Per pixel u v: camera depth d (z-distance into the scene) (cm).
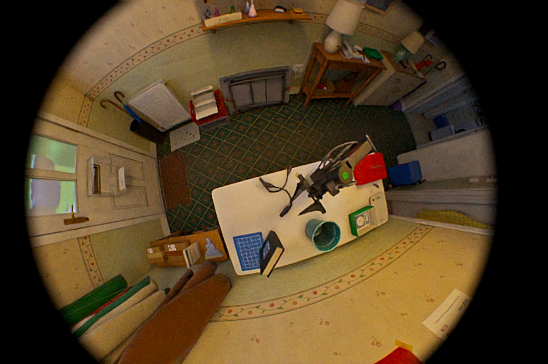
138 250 84.3
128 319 24.7
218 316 38.6
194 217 139.0
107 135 69.0
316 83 99.3
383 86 94.9
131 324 24.4
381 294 26.8
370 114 145.9
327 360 15.3
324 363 14.8
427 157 93.1
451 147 59.8
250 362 19.0
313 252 65.1
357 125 144.7
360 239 67.0
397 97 114.4
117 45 29.7
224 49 68.4
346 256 57.5
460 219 45.3
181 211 139.2
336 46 58.7
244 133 143.1
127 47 34.8
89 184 52.0
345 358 14.1
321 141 143.2
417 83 76.2
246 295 50.7
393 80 81.1
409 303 18.0
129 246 76.3
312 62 88.2
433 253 26.2
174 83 83.4
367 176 59.3
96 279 39.3
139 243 88.2
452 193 50.4
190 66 73.6
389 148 143.8
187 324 25.9
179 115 119.1
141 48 41.0
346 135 143.8
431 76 70.0
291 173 66.8
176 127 143.6
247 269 64.3
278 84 115.9
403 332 12.3
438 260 22.2
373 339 15.2
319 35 63.1
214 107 109.0
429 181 96.5
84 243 40.1
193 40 52.9
